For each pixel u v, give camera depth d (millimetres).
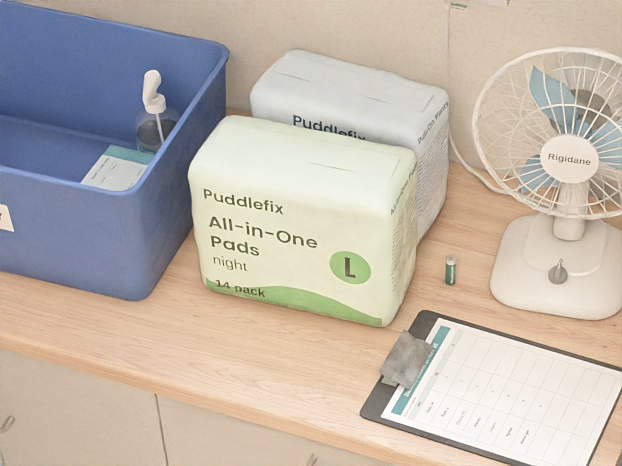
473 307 2285
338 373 2196
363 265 2157
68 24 2397
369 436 2118
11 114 2561
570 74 2151
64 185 2124
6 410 2417
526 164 2176
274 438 2218
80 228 2193
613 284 2281
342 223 2113
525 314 2276
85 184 2314
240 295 2279
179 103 2436
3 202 2202
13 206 2202
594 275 2280
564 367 2201
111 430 2352
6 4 2408
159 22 2545
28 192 2169
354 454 2178
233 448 2272
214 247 2218
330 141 2164
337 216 2106
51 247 2246
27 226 2227
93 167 2340
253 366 2204
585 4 2233
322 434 2139
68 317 2266
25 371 2324
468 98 2427
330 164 2131
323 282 2205
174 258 2351
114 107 2482
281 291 2246
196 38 2347
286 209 2125
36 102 2526
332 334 2247
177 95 2426
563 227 2312
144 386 2208
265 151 2148
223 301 2290
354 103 2239
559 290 2270
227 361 2210
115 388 2272
